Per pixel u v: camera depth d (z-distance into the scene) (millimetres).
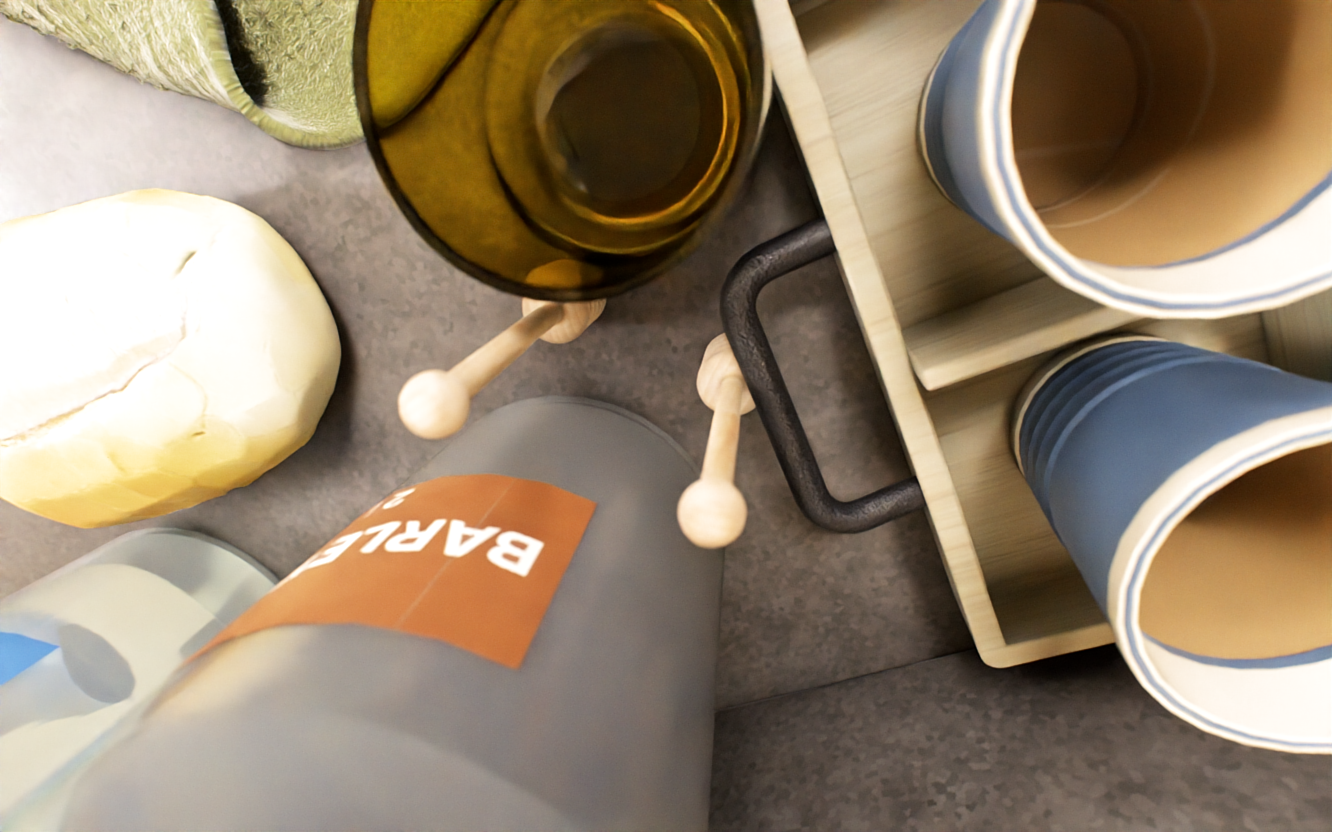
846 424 222
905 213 190
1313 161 118
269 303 198
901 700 237
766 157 197
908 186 187
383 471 255
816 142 162
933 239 191
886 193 188
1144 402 146
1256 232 118
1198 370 147
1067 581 218
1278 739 132
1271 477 172
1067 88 169
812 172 165
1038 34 166
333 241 225
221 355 189
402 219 219
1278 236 114
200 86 195
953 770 205
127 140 222
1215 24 139
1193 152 146
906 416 183
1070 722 203
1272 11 127
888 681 247
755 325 178
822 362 216
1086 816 178
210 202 203
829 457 227
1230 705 137
